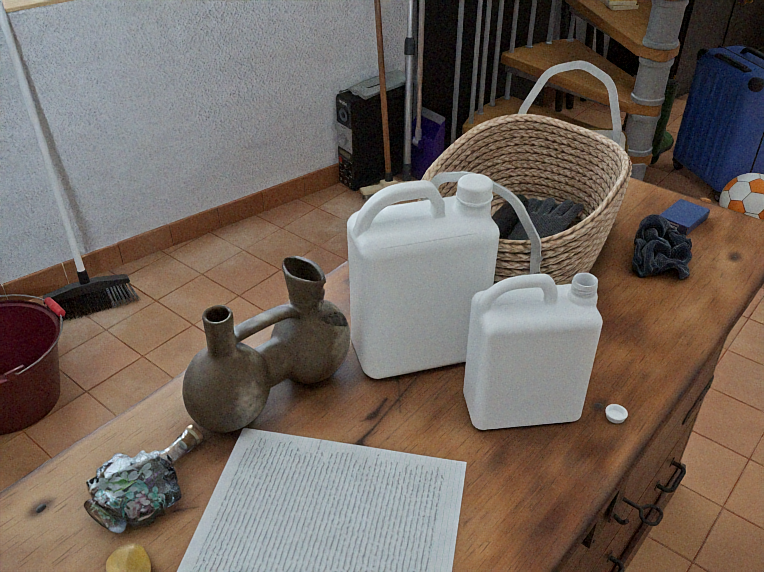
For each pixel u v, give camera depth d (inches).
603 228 48.24
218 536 36.12
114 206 102.16
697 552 69.81
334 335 41.68
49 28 86.11
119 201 102.27
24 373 76.52
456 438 41.02
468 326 43.39
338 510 37.23
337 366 42.97
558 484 38.47
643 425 41.68
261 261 107.61
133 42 92.92
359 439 41.03
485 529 36.38
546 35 135.04
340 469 39.30
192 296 101.12
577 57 125.84
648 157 115.26
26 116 89.23
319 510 37.24
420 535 36.12
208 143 106.60
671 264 51.65
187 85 100.24
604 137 56.03
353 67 116.29
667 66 106.22
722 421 82.67
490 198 40.26
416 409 42.77
